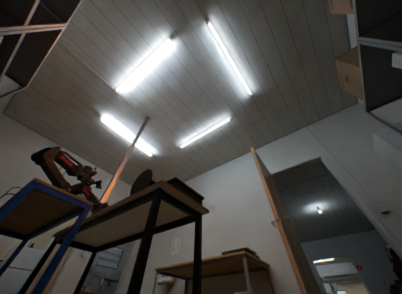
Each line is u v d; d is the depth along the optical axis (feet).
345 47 6.986
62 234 3.907
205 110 9.082
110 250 19.789
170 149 11.109
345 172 6.973
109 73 7.795
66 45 7.030
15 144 9.141
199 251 2.610
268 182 6.626
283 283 5.907
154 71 7.715
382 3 4.022
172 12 6.259
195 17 6.354
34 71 5.179
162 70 7.682
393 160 5.873
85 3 6.107
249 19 6.380
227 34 6.713
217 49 7.080
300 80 7.934
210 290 7.199
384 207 5.523
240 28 6.575
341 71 6.356
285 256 6.372
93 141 10.689
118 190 12.834
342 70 6.261
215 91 8.344
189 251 9.090
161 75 7.835
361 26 4.332
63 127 9.953
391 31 4.399
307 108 8.942
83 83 8.129
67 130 10.104
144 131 10.101
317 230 20.083
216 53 7.184
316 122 9.489
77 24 6.536
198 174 12.907
